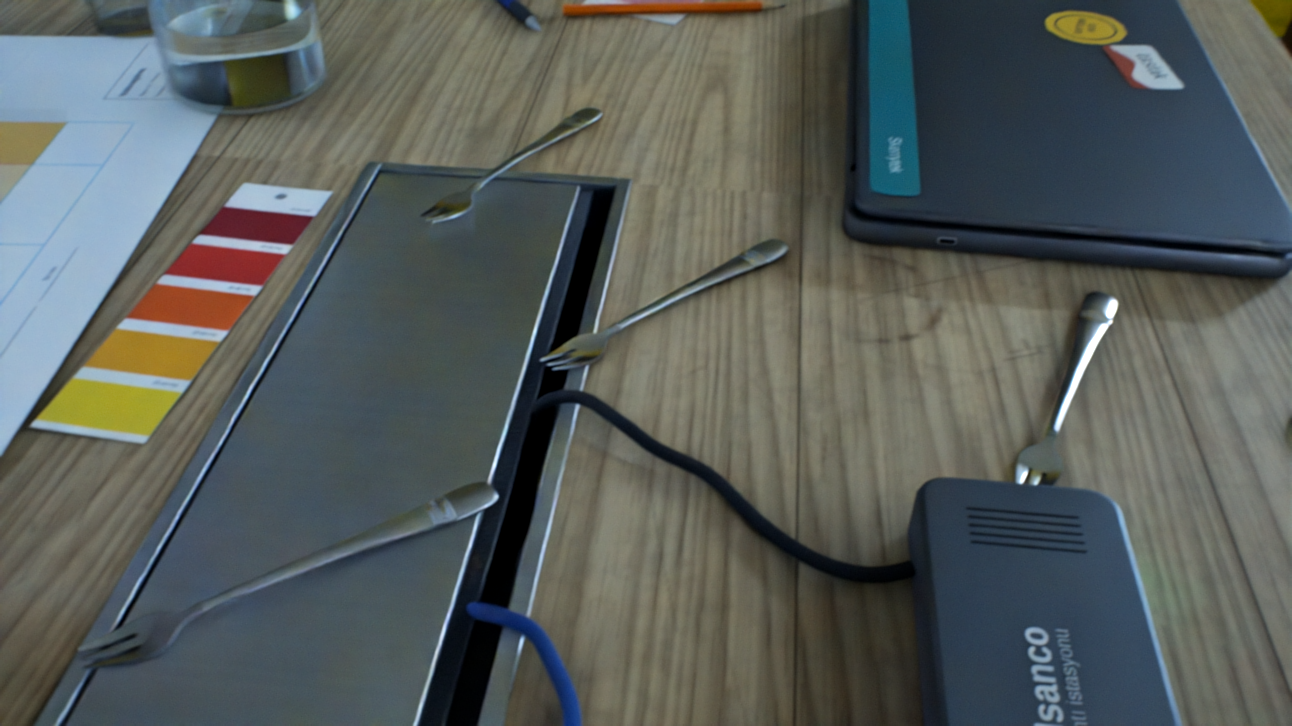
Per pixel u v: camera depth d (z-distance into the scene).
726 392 0.496
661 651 0.392
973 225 0.574
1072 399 0.495
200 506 0.441
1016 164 0.604
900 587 0.414
